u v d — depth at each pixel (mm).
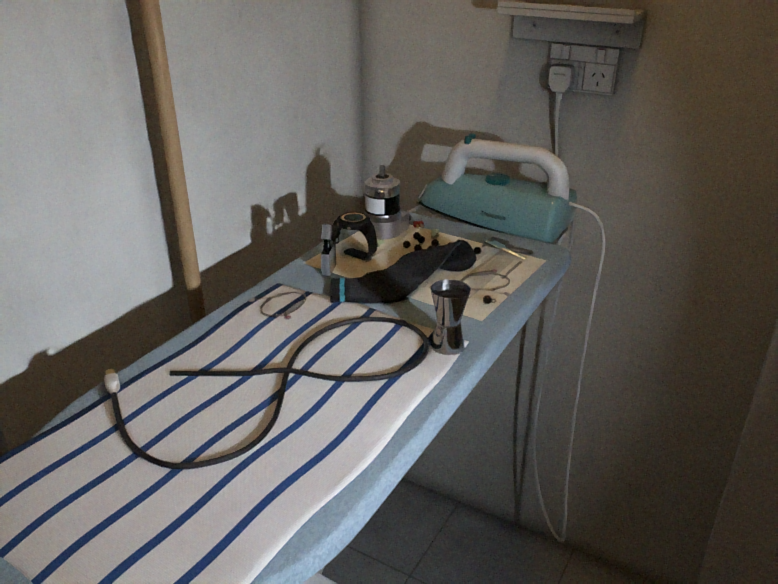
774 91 1081
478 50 1290
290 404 757
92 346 1008
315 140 1356
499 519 1766
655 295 1315
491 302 949
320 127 1360
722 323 1273
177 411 746
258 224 1267
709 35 1093
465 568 1636
